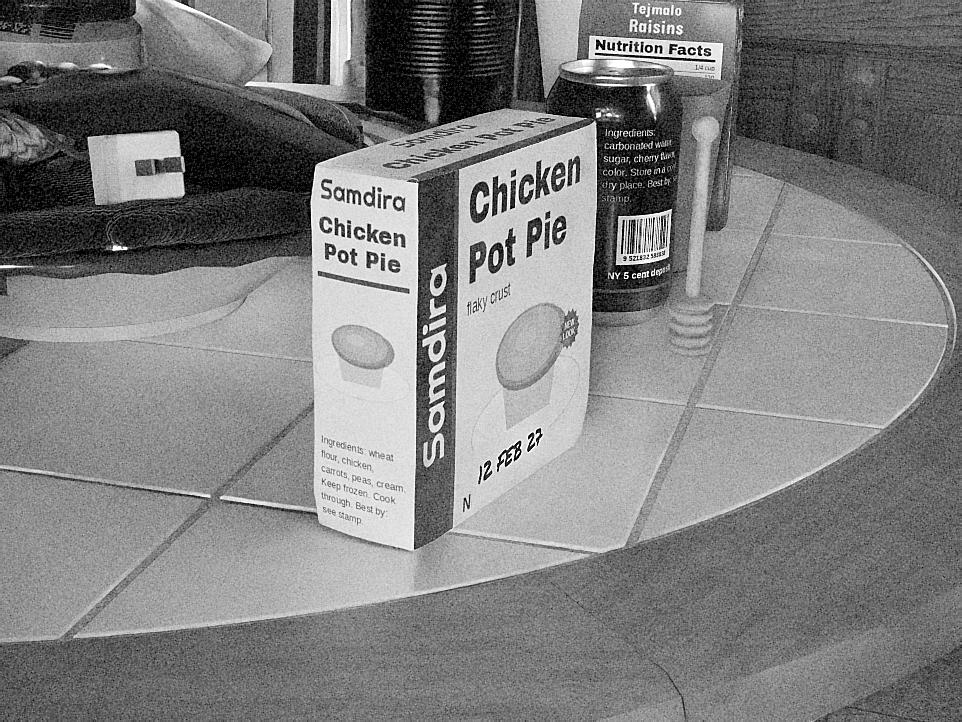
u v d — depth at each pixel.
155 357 0.733
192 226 0.597
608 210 0.764
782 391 0.711
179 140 0.658
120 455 0.625
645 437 0.656
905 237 0.968
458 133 0.579
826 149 2.105
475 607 0.515
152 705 0.456
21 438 0.639
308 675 0.473
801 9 2.063
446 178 0.521
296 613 0.510
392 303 0.524
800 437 0.660
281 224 0.645
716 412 0.685
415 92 1.041
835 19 2.052
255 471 0.613
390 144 0.558
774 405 0.694
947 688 1.953
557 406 0.623
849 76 2.066
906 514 0.591
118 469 0.612
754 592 0.530
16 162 0.793
